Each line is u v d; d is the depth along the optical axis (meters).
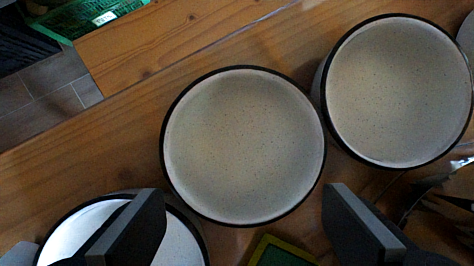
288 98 0.176
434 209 0.157
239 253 0.218
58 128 0.205
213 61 0.213
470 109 0.166
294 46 0.218
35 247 0.178
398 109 0.209
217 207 0.170
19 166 0.203
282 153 0.201
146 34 0.543
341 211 0.074
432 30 0.165
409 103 0.205
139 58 0.543
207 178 0.193
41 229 0.205
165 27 0.545
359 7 0.221
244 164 0.205
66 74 0.931
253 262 0.208
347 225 0.070
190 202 0.155
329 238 0.085
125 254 0.062
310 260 0.207
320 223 0.223
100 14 0.849
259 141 0.207
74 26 0.838
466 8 0.229
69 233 0.165
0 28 0.693
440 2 0.227
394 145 0.196
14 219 0.204
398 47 0.192
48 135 0.204
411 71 0.199
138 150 0.210
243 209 0.175
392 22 0.164
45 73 0.926
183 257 0.199
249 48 0.215
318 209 0.222
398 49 0.193
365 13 0.222
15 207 0.204
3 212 0.203
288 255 0.197
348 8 0.221
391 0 0.223
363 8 0.222
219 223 0.156
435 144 0.173
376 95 0.213
